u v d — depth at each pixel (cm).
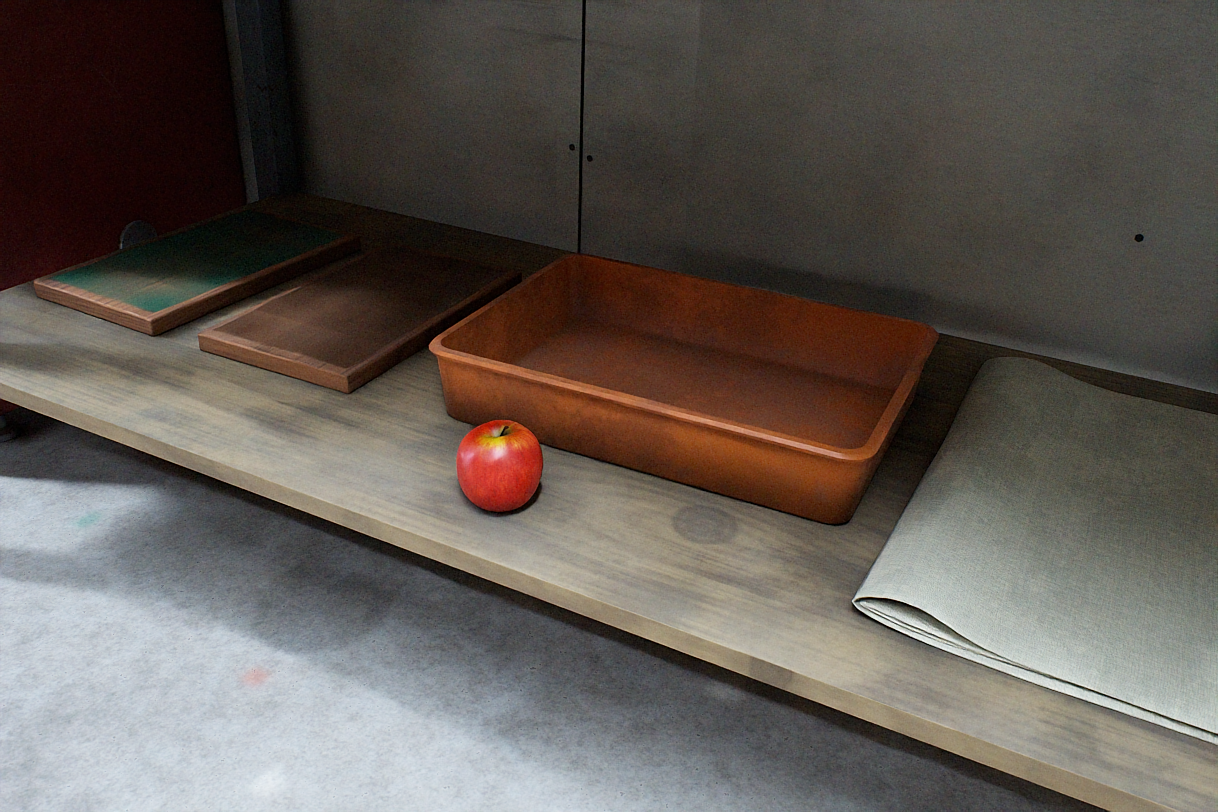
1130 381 105.0
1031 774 62.1
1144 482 87.8
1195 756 62.1
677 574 75.6
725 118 118.6
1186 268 103.0
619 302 110.5
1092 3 97.8
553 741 94.7
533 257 129.2
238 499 126.2
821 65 111.4
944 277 114.3
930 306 116.3
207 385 97.9
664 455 84.9
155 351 103.6
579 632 107.5
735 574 75.8
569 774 91.5
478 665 102.8
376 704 97.9
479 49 129.6
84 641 103.9
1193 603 74.0
